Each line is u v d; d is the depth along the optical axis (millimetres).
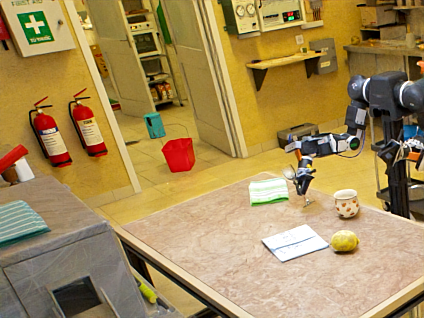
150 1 6964
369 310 1506
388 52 5063
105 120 4359
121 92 7331
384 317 1544
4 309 916
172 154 5032
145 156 5705
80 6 12931
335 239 1775
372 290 1589
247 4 4618
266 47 5076
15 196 1144
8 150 3093
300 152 2097
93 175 4440
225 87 4954
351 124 2191
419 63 3113
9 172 2461
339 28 5541
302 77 5446
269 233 1992
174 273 1816
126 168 4590
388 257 1751
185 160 5083
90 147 4219
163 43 7242
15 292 923
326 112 5791
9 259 896
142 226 2161
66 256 954
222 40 4774
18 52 3807
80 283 1097
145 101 6955
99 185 4498
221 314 1677
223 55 4818
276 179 2407
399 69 5105
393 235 1883
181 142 5311
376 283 1620
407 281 1613
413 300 1637
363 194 4236
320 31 5404
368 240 1868
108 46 6921
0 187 2513
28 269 920
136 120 7199
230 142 5294
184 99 8101
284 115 5457
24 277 920
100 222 976
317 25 5321
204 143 5923
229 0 4527
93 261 989
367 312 1498
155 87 7545
